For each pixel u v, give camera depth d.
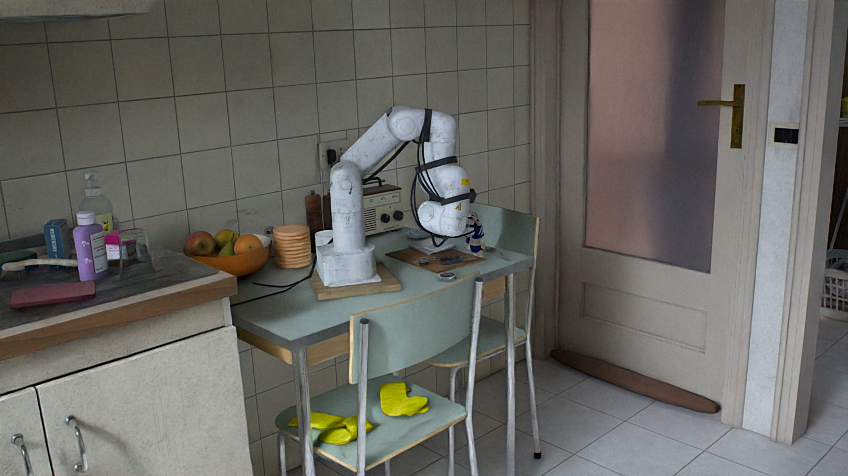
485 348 2.266
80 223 1.512
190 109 2.044
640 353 2.974
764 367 2.531
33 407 1.316
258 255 1.959
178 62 1.998
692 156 2.668
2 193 1.756
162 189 2.027
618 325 3.036
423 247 2.198
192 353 1.516
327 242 2.088
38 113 1.781
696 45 2.573
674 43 2.630
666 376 2.907
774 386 2.518
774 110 2.338
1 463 1.293
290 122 2.267
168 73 1.985
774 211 2.402
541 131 3.001
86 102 1.853
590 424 2.703
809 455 2.441
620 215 2.935
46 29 1.761
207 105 2.076
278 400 2.406
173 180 2.044
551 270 3.167
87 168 1.883
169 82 1.991
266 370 2.355
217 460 1.597
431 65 2.617
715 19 2.506
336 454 1.720
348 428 1.777
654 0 2.650
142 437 1.470
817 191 2.280
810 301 2.390
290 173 2.297
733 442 2.542
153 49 1.946
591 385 2.998
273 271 2.066
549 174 3.051
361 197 1.871
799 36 2.238
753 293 2.502
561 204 3.109
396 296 1.836
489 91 2.837
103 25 1.849
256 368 2.329
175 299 1.449
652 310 2.911
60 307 1.379
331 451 1.733
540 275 3.156
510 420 2.237
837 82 2.249
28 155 1.781
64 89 1.812
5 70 1.715
